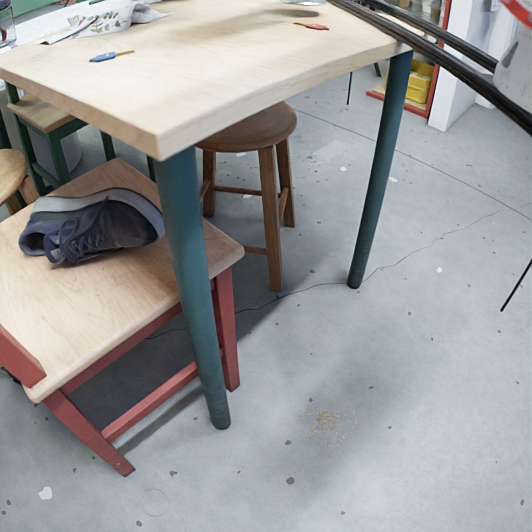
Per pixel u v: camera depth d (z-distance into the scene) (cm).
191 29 54.0
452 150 177.8
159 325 59.5
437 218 140.4
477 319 108.7
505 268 123.6
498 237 134.7
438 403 90.4
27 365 41.3
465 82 41.6
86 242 54.6
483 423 85.5
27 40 60.8
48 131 94.3
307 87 42.3
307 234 131.8
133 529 66.9
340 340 103.9
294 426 87.0
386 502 73.4
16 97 108.0
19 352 39.5
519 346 101.4
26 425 80.6
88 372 51.9
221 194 145.5
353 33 54.4
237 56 43.2
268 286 116.2
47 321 50.8
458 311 110.8
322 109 199.2
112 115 32.7
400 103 75.4
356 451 82.5
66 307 52.7
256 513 72.1
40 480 71.2
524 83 30.9
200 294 51.4
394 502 73.3
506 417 86.0
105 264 58.8
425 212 142.5
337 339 104.1
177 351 100.0
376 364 98.8
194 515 70.9
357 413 89.3
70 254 55.3
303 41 48.9
